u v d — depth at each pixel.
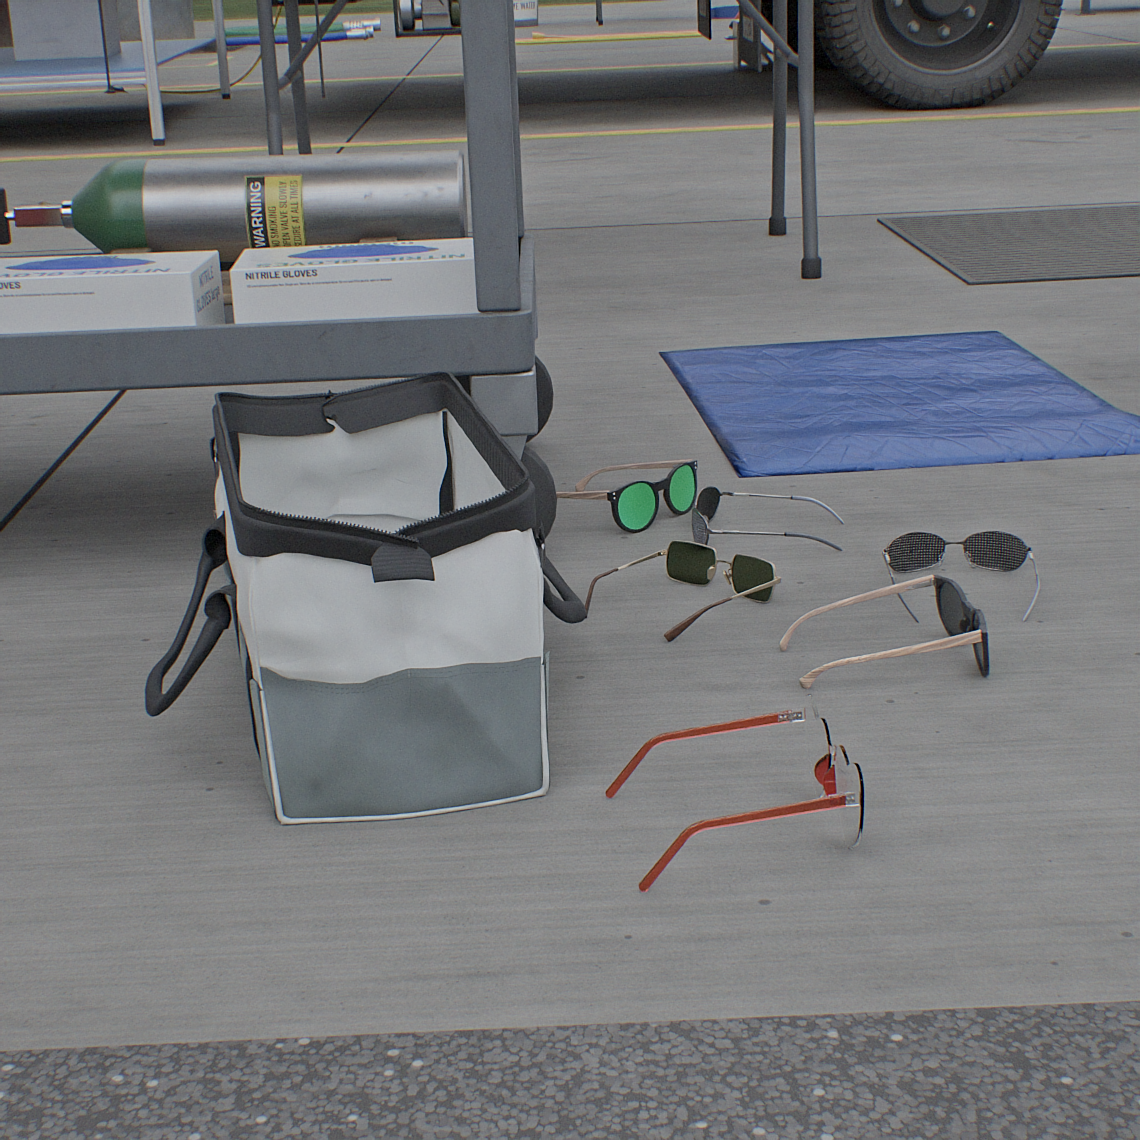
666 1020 1.072
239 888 1.243
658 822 1.308
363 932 1.181
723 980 1.109
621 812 1.325
